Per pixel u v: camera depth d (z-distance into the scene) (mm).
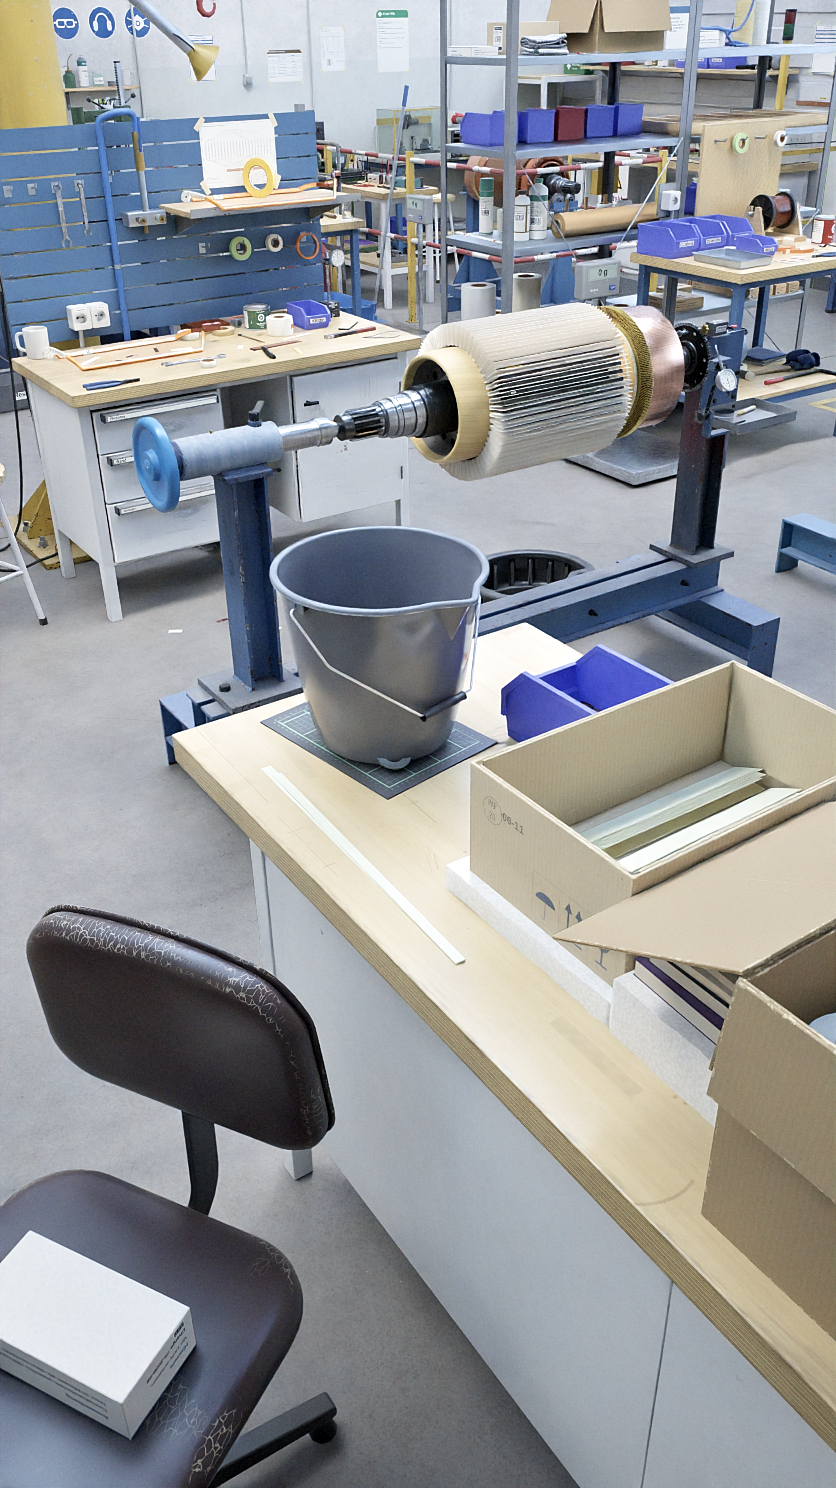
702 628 3869
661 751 1602
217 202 4103
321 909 1546
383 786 1715
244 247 4470
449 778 1735
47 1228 1507
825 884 1095
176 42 8156
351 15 9225
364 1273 2007
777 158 5731
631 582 3593
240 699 2970
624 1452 1382
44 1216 1523
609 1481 1440
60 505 4307
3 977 2643
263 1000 1302
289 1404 1820
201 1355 1362
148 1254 1473
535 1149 1341
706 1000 1190
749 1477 1168
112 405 3871
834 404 6369
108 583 4124
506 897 1436
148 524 4090
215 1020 1334
